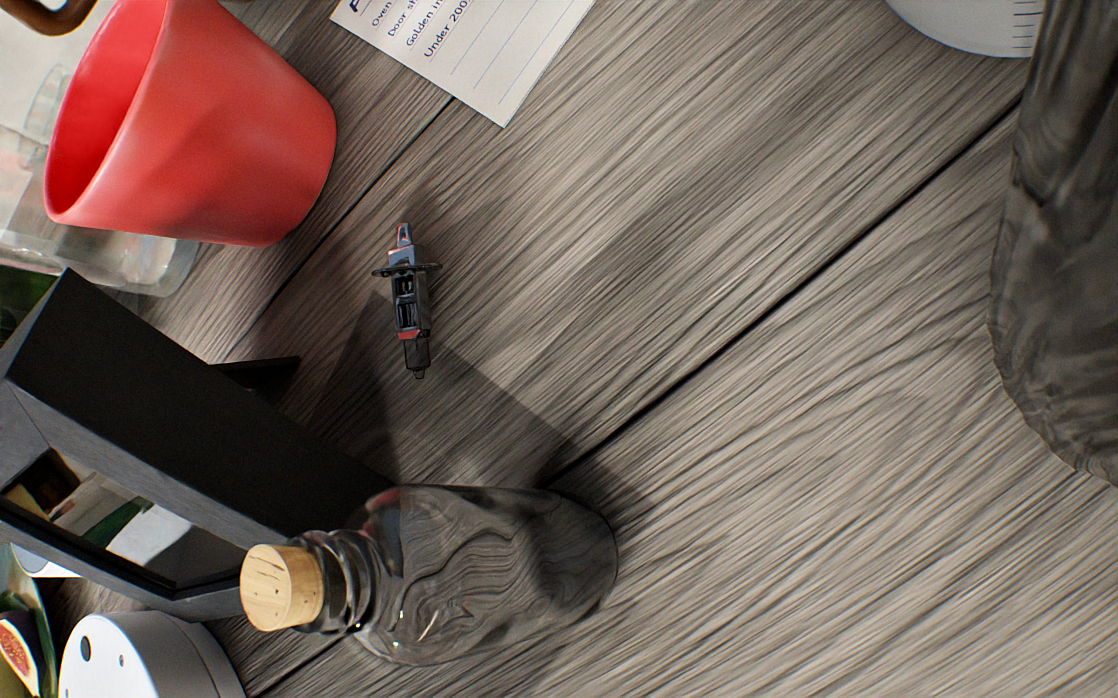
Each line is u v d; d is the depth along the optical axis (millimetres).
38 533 210
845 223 170
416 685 218
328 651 243
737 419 178
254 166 250
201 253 338
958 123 157
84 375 149
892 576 150
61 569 316
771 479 170
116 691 252
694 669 171
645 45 212
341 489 210
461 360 229
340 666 238
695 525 179
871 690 147
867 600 152
